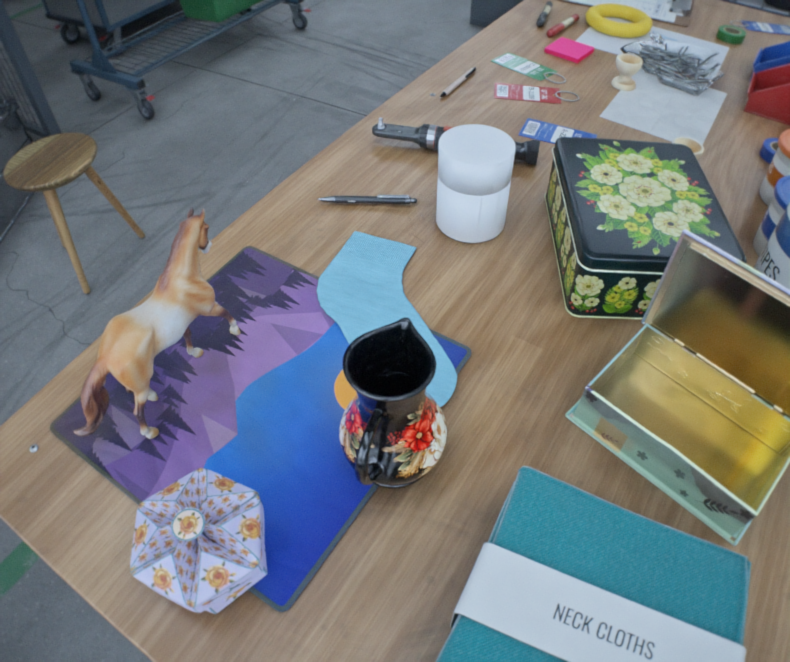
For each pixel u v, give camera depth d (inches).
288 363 25.09
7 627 48.08
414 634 18.11
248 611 18.58
